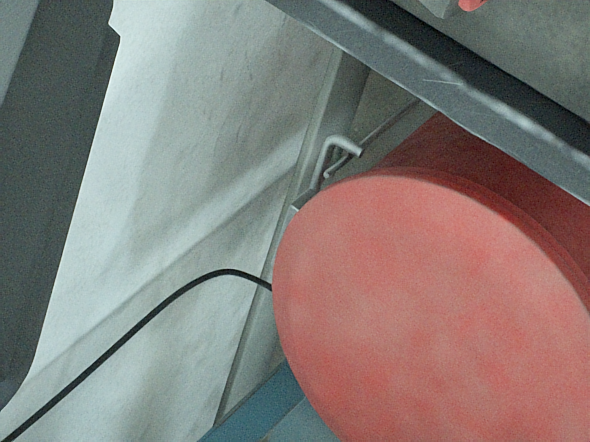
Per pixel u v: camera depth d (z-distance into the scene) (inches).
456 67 20.61
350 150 56.42
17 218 3.48
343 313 54.31
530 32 20.22
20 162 3.60
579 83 20.16
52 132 3.77
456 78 20.50
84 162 3.91
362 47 21.03
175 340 71.27
